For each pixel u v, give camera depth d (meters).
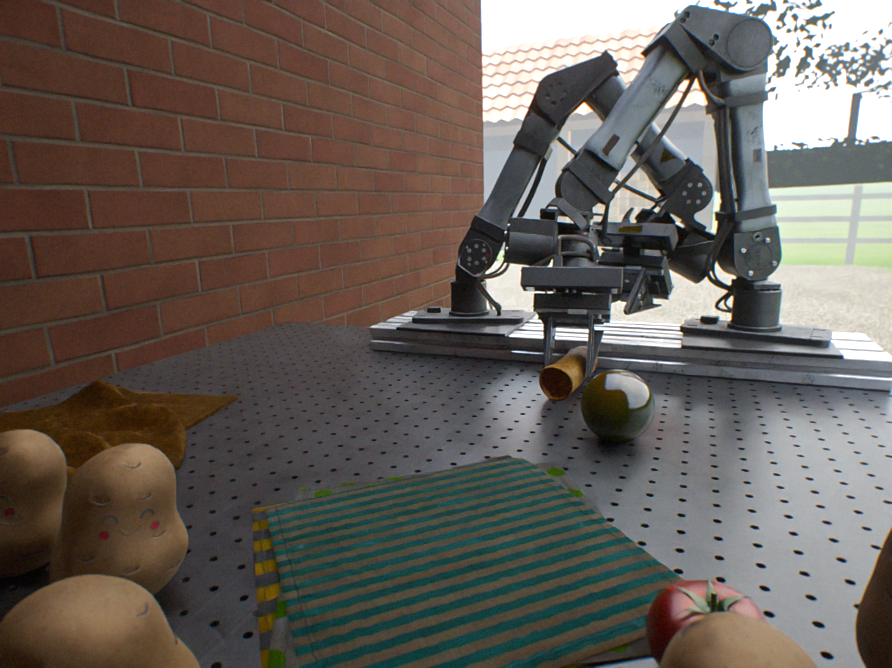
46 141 0.956
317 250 1.687
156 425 0.620
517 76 10.257
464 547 0.404
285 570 0.383
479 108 2.871
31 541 0.370
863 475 0.498
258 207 1.444
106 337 1.082
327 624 0.332
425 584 0.365
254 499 0.489
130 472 0.338
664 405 0.684
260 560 0.399
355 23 1.792
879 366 0.706
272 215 1.494
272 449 0.590
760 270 0.776
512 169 0.901
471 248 0.928
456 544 0.407
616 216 9.810
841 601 0.344
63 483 0.391
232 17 1.319
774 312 0.789
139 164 1.122
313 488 0.502
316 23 1.610
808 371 0.744
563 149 9.406
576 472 0.521
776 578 0.367
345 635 0.323
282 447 0.595
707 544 0.406
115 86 1.064
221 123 1.311
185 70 1.208
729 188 0.745
